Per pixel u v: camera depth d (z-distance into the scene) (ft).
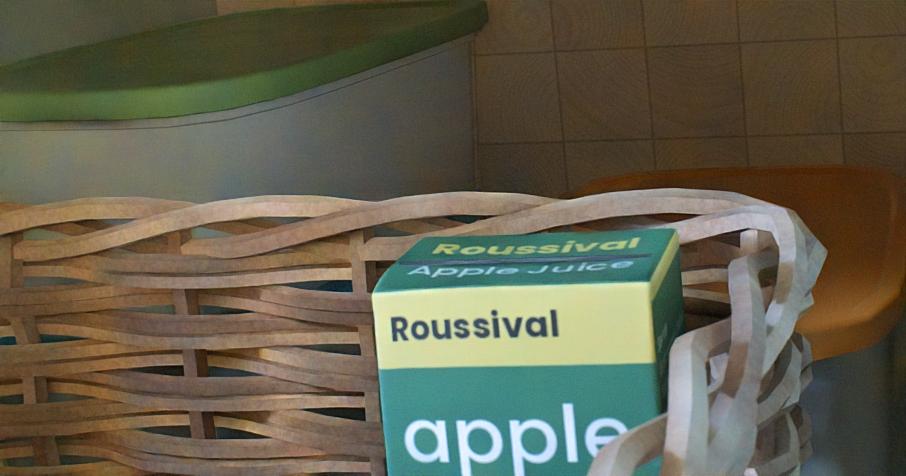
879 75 2.116
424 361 0.854
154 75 1.536
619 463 0.594
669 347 0.868
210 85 1.409
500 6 2.253
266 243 1.083
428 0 1.978
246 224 1.120
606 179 1.939
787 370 0.844
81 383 1.185
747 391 0.698
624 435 0.645
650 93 2.216
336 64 1.541
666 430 0.627
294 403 1.121
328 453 1.127
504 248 0.919
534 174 2.295
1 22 1.884
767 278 0.926
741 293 0.781
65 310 1.156
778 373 0.845
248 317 1.113
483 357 0.844
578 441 0.843
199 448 1.131
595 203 1.010
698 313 1.003
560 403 0.840
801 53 2.141
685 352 0.700
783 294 0.825
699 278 1.013
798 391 0.862
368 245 1.072
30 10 1.939
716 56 2.176
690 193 1.008
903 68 2.105
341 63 1.550
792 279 0.836
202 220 1.103
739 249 0.983
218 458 1.156
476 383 0.848
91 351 1.161
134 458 1.161
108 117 1.419
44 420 1.173
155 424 1.169
